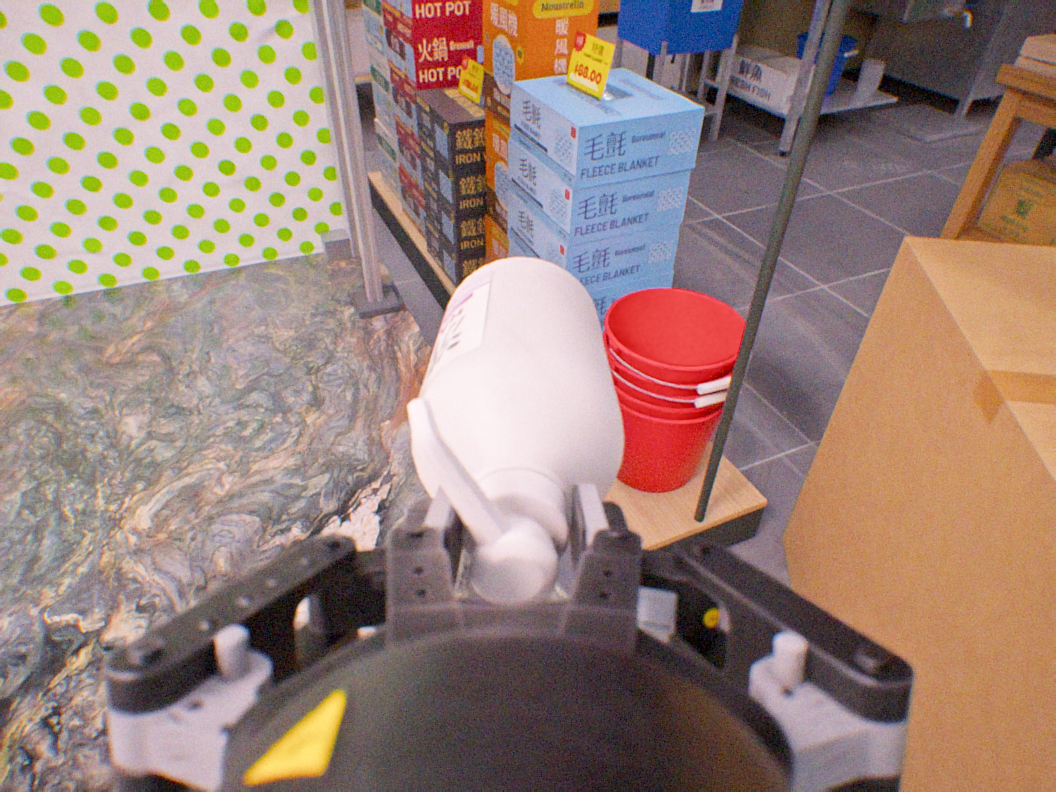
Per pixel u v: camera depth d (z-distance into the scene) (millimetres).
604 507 198
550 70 1529
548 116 1352
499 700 64
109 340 921
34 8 805
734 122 3832
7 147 872
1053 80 1994
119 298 999
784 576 1532
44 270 972
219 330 944
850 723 112
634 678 72
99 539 672
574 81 1425
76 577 639
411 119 2211
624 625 111
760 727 101
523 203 1557
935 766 879
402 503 715
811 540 1412
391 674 71
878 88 4362
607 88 1437
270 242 1075
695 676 113
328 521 695
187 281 1039
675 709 69
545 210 1464
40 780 508
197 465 750
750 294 2444
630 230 1457
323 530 686
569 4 1463
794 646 120
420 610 115
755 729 101
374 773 57
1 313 963
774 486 1738
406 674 70
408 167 2393
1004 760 748
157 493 718
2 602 618
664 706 69
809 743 107
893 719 111
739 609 138
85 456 757
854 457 1232
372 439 787
